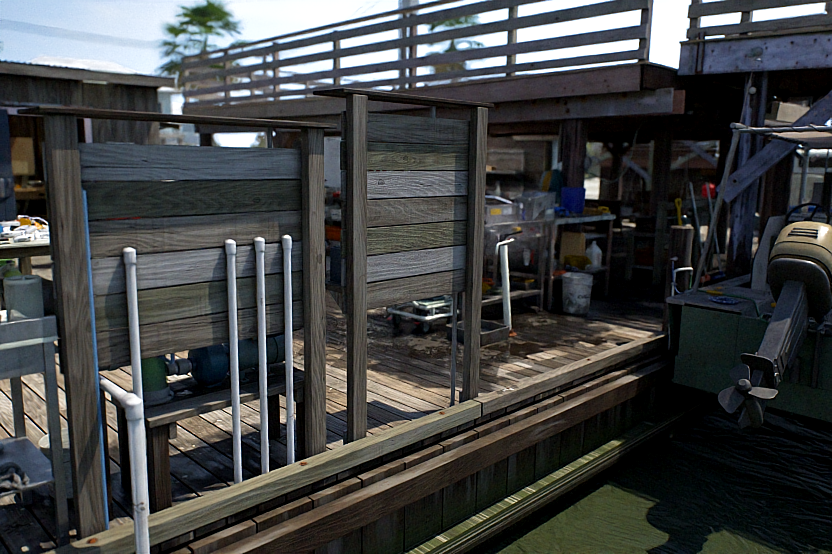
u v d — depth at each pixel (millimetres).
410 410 4012
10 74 9792
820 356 4509
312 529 2939
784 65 6359
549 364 4968
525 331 5921
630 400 5135
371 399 4185
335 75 10293
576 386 4671
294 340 5507
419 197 3615
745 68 6608
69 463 2881
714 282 8538
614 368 5007
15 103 9378
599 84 7137
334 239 10981
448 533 3693
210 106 13170
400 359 5030
